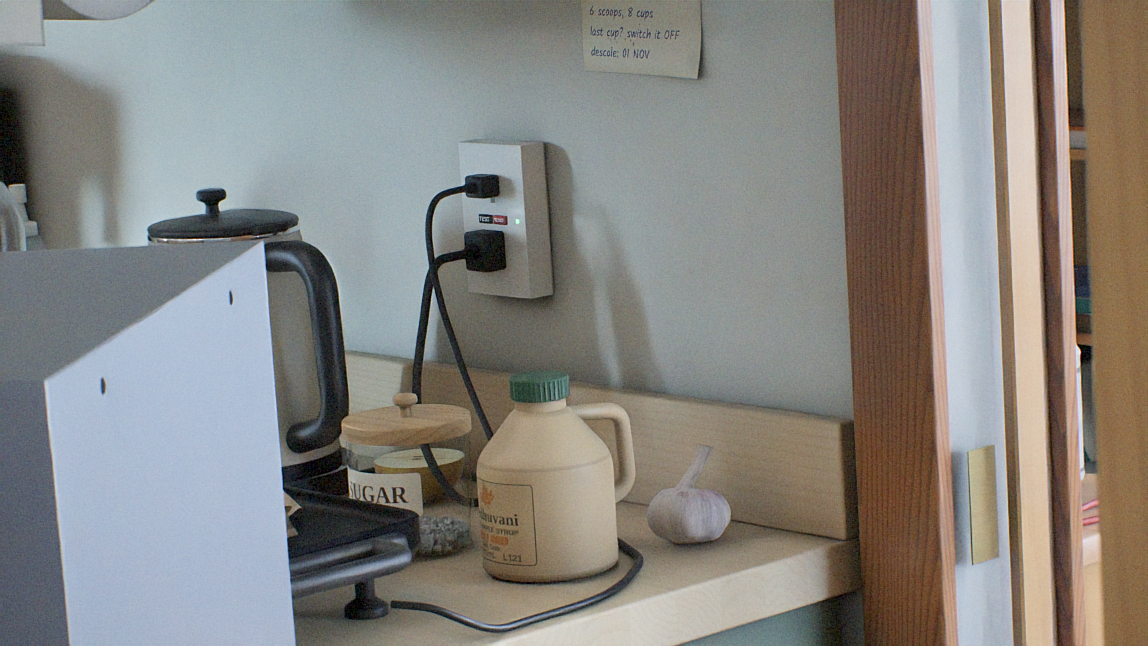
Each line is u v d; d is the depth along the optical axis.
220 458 1.565
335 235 2.613
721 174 2.262
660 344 2.339
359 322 2.608
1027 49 2.128
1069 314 2.210
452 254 2.389
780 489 2.240
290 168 2.644
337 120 2.586
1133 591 0.899
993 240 2.170
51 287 1.548
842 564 2.201
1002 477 2.198
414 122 2.512
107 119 2.837
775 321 2.245
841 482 2.195
